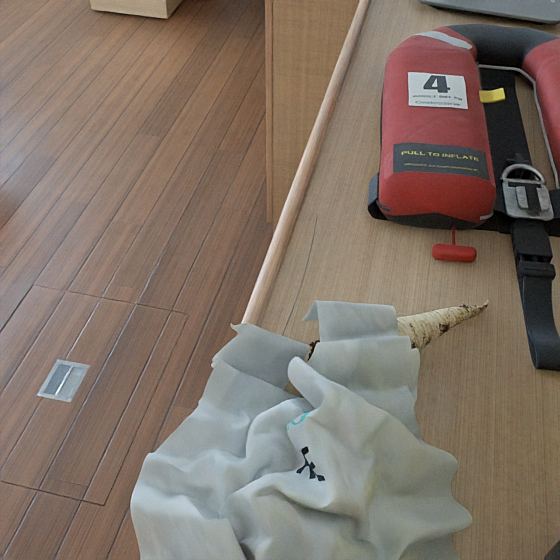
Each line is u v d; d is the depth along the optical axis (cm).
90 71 266.3
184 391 160.9
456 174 63.8
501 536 46.0
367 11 103.4
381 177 66.4
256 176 220.5
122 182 217.0
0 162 223.3
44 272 188.0
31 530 136.6
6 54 274.7
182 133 237.2
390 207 66.0
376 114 83.0
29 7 305.6
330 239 66.8
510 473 49.3
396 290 62.0
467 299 61.4
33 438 151.4
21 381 162.1
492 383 54.9
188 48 281.1
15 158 225.0
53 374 163.7
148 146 231.3
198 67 270.1
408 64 78.8
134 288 184.3
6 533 136.1
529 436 51.5
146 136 235.5
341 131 80.2
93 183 216.4
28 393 159.8
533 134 80.5
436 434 51.5
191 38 287.4
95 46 280.8
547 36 88.7
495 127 80.8
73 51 277.5
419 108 72.1
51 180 217.1
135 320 176.3
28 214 205.1
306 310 60.1
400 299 61.3
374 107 84.1
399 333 52.7
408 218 66.2
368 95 86.1
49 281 185.6
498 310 60.5
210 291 184.0
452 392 54.2
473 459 50.0
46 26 292.8
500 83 87.8
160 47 281.3
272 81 159.7
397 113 71.9
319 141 75.4
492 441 51.1
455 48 82.6
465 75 77.4
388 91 76.4
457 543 45.6
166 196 212.4
